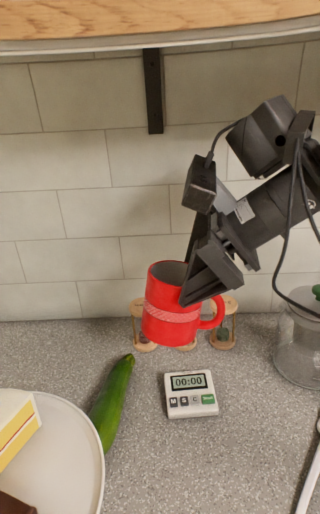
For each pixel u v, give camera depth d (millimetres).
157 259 747
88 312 821
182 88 588
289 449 555
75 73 582
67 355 739
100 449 449
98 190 676
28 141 636
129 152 640
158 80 577
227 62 569
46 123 620
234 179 659
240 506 498
